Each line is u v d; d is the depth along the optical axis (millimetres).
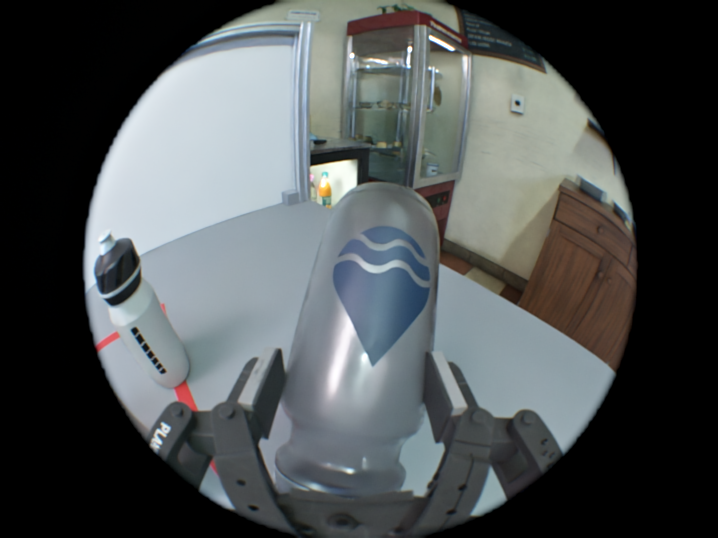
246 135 561
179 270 440
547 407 231
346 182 1257
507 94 1171
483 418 65
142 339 183
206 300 378
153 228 485
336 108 1481
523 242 1524
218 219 615
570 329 1004
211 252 499
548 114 1025
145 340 187
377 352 97
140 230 457
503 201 1535
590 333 903
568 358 291
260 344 319
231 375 273
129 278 164
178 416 56
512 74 1055
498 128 1343
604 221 717
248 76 472
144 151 380
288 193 701
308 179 718
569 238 904
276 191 706
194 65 343
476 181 1632
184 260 470
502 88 1173
